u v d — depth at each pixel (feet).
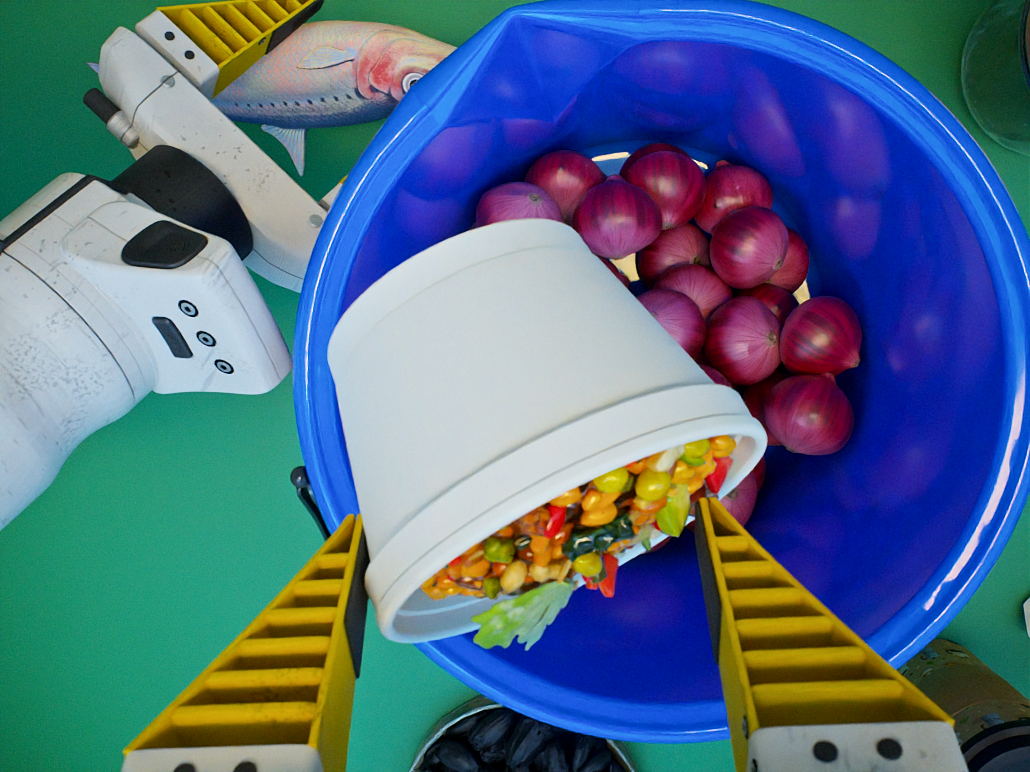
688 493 0.910
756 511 1.990
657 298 1.887
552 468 0.771
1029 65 1.703
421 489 0.818
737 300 1.904
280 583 2.330
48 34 2.233
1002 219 1.297
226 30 1.687
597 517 0.841
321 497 1.394
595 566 0.880
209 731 0.762
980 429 1.398
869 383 1.851
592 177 1.923
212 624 2.351
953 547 1.364
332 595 0.862
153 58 1.588
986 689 1.934
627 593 1.774
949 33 2.112
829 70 1.304
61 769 2.414
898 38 2.119
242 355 1.400
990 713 1.837
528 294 0.862
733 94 1.578
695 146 2.106
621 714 1.408
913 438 1.609
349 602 0.840
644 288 2.184
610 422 0.786
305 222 1.601
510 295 0.861
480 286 0.866
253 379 1.432
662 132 2.023
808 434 1.783
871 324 1.854
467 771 2.229
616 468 0.775
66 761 2.411
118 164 2.253
